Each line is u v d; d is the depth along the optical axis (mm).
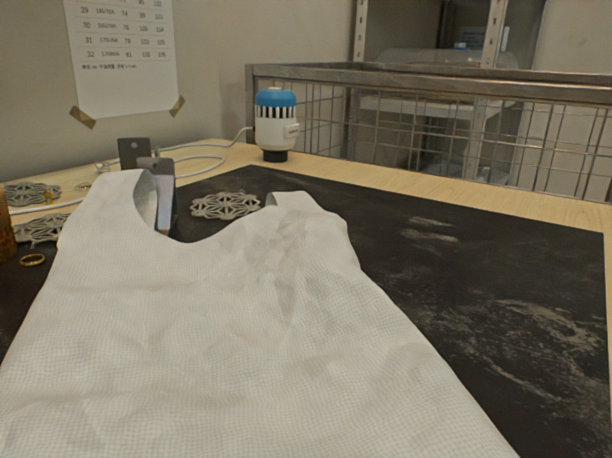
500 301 376
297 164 782
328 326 308
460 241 490
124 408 234
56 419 224
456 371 292
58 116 693
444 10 2155
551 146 2153
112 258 386
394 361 266
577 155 2110
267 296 341
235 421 233
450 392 228
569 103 687
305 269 336
